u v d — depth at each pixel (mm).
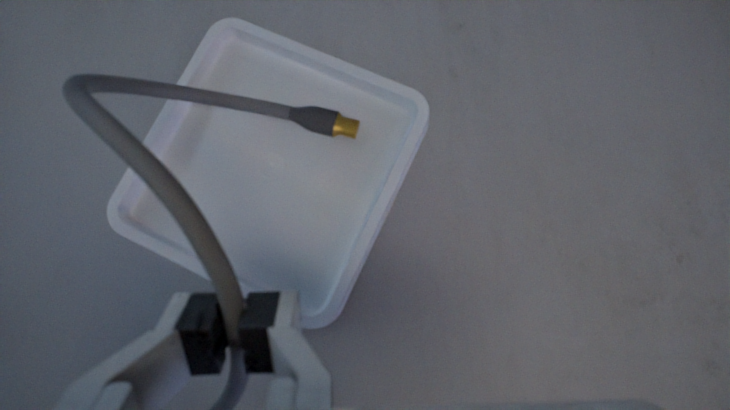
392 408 80
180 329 108
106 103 281
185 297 119
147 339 105
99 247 262
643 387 226
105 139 107
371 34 277
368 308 244
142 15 292
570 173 251
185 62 282
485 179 253
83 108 111
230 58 207
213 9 289
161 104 278
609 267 239
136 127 276
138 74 283
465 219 250
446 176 255
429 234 249
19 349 253
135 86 165
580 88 260
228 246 189
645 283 236
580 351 232
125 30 290
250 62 206
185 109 202
